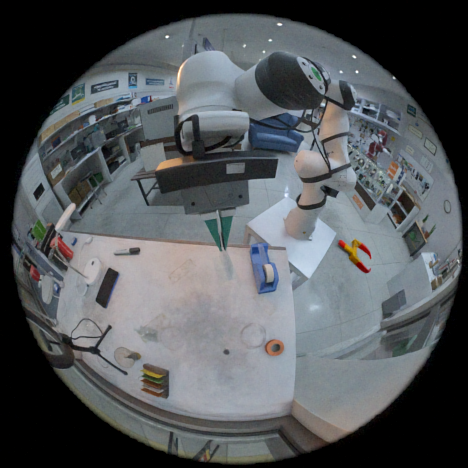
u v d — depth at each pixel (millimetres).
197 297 383
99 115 1112
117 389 121
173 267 431
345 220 1737
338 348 766
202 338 314
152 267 422
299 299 1072
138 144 2655
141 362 233
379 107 1083
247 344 312
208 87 100
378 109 1190
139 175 1316
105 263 401
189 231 1423
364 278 1182
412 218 1412
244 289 408
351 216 1821
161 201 1687
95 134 1189
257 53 1799
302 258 579
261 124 160
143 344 271
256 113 161
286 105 116
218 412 167
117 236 481
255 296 396
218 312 362
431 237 786
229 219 228
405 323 403
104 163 1704
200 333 322
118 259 421
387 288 1074
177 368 248
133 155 2534
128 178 2108
